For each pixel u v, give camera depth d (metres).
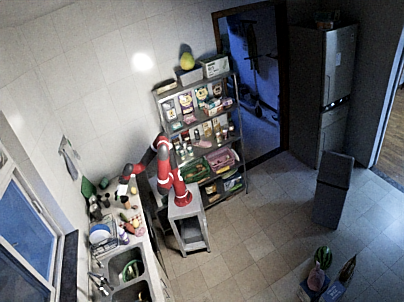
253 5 2.433
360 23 2.354
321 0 2.721
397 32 2.026
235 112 5.095
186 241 2.629
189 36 2.363
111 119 2.448
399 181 2.665
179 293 2.369
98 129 2.437
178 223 3.016
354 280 1.978
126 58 2.223
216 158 3.144
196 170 3.050
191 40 2.392
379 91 2.435
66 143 2.152
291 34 2.684
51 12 1.752
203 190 3.286
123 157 2.707
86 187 2.449
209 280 2.414
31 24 1.728
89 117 2.338
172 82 2.499
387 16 2.059
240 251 2.596
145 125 2.638
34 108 1.711
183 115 2.642
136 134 2.644
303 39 2.523
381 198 2.562
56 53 1.924
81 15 1.868
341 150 3.225
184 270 2.572
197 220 2.759
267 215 2.880
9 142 1.316
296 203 2.899
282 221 2.754
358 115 2.873
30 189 1.481
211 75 2.333
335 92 2.609
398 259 1.985
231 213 3.047
